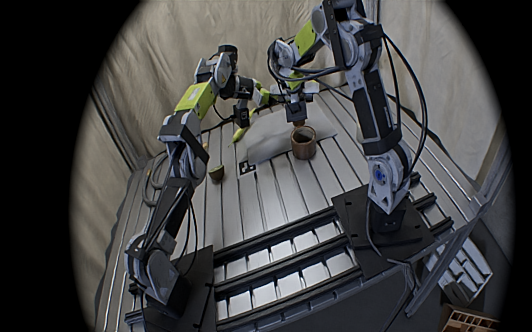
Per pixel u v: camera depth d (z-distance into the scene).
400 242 0.448
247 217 0.594
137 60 0.643
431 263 1.078
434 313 1.028
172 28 0.635
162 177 0.783
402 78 0.763
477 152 0.498
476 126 0.476
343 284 0.440
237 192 0.657
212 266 0.490
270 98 0.617
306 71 0.422
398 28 0.687
